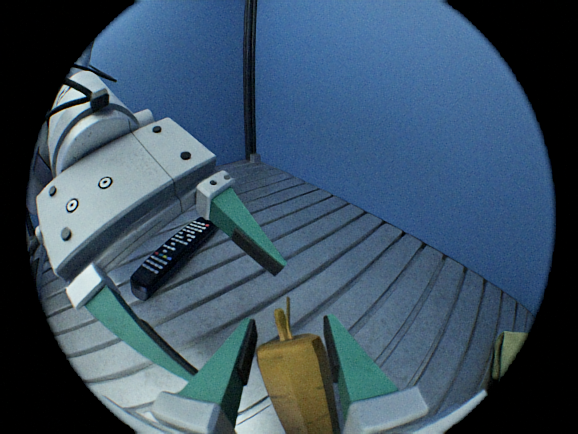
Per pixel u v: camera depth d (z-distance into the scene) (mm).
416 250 329
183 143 105
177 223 380
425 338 189
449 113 235
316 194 501
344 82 360
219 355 64
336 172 469
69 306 174
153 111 451
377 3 217
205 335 201
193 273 276
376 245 342
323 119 441
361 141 388
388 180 371
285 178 581
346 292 259
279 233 366
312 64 397
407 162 327
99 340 153
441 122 252
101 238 64
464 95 202
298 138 527
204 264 293
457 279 263
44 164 69
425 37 199
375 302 244
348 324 218
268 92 550
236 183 546
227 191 109
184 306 227
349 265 302
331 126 431
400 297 247
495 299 213
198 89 505
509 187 191
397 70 269
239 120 644
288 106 510
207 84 514
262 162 703
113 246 70
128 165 83
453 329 191
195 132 566
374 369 51
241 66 548
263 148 672
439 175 287
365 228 385
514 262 200
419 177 318
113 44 257
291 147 561
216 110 575
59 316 144
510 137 165
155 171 88
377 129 350
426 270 287
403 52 244
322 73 389
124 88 361
